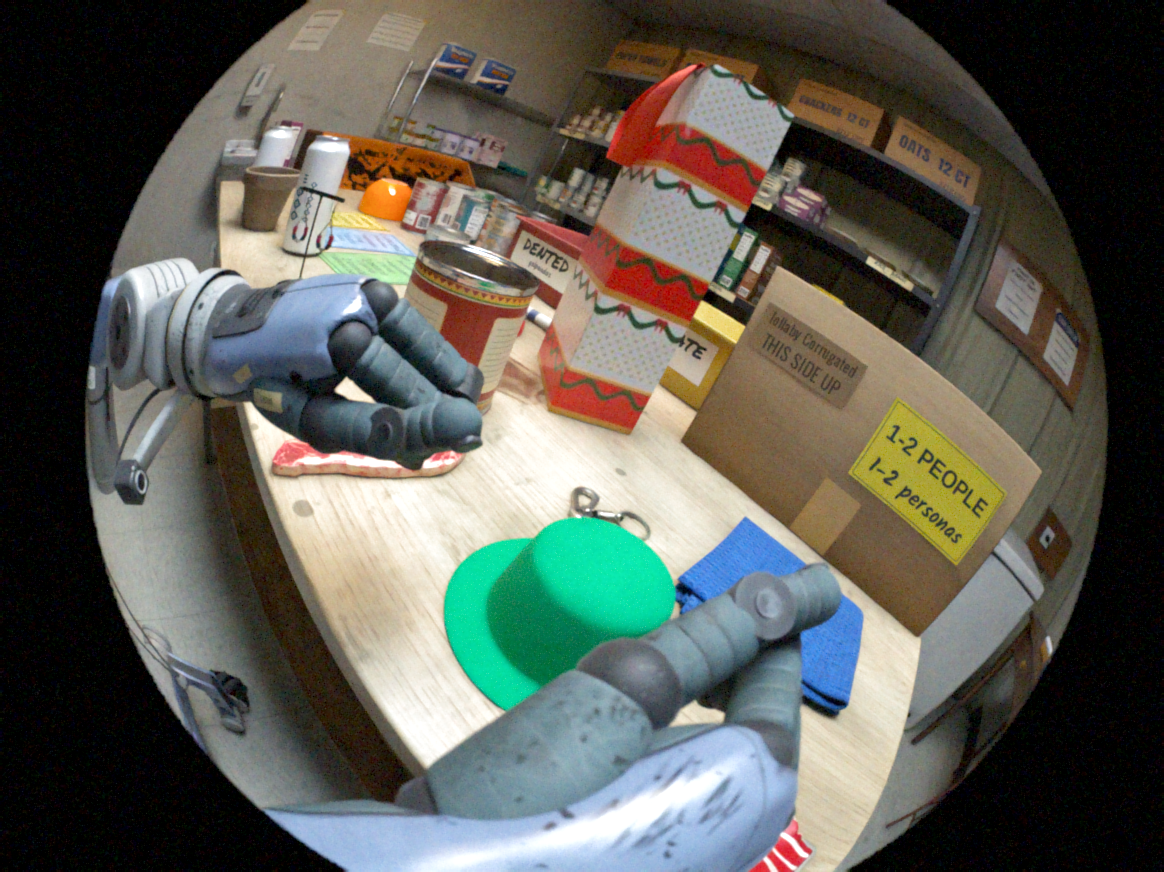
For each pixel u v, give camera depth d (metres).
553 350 0.504
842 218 1.899
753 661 0.102
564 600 0.199
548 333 0.549
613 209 0.452
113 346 0.131
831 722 0.247
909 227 1.693
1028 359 1.377
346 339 0.139
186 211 1.342
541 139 2.681
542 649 0.202
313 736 0.687
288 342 0.139
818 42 1.545
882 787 0.192
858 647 0.311
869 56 1.359
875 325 1.881
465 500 0.307
